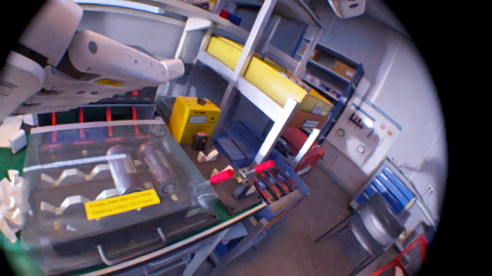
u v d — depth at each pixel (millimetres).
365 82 2296
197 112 597
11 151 326
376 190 1965
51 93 51
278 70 844
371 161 2394
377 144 2286
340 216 2143
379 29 1791
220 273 1106
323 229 1815
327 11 2408
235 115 1358
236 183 588
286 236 1567
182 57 822
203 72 1014
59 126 334
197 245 509
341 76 2252
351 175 2725
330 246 1631
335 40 2496
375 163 2342
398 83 1841
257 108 1553
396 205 1723
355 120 2525
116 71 51
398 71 1782
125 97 485
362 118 2426
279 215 812
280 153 1183
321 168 3146
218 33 882
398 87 1859
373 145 2341
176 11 579
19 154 338
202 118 627
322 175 2938
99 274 257
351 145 2638
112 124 415
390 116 2075
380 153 2260
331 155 2978
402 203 1650
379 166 2155
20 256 185
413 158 1829
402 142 1967
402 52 1606
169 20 667
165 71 84
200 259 806
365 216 1210
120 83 62
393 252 1881
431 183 1549
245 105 1435
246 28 3862
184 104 589
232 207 492
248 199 548
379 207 1091
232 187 565
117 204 265
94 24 523
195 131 651
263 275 1183
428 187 1582
